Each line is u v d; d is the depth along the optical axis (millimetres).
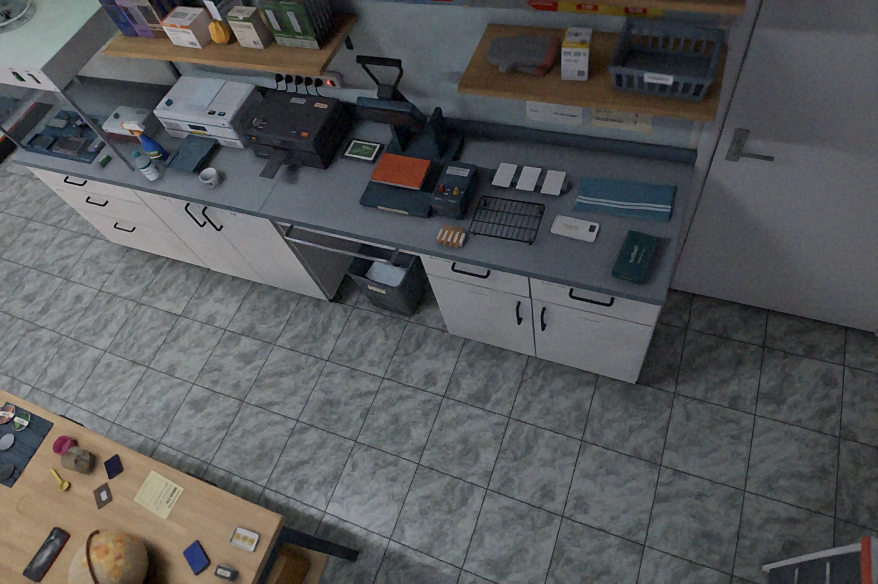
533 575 2255
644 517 2286
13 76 2197
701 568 2158
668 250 1861
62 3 2309
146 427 2918
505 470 2478
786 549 2134
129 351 3184
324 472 2624
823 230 2075
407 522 2445
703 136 1898
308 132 2242
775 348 2529
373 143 2367
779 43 1545
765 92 1690
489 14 1808
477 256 1989
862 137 1694
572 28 1549
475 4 1795
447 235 2031
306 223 2219
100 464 1871
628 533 2268
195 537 1689
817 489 2216
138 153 2385
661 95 1531
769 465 2294
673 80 1466
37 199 4031
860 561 1418
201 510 1728
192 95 2502
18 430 1987
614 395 2556
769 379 2466
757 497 2244
